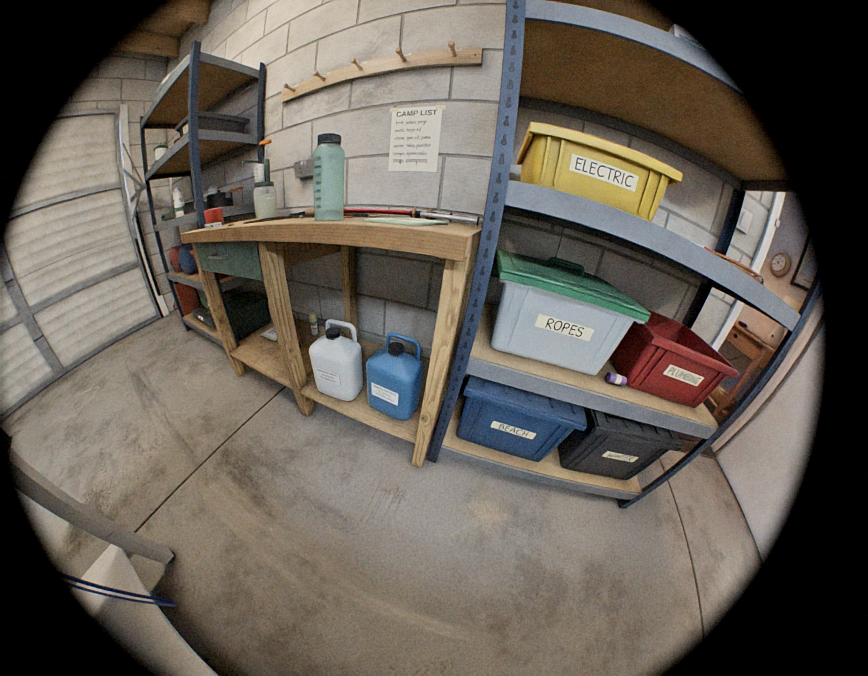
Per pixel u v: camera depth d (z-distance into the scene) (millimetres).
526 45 242
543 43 219
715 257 214
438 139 672
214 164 1030
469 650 313
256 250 602
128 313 1342
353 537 604
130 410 784
